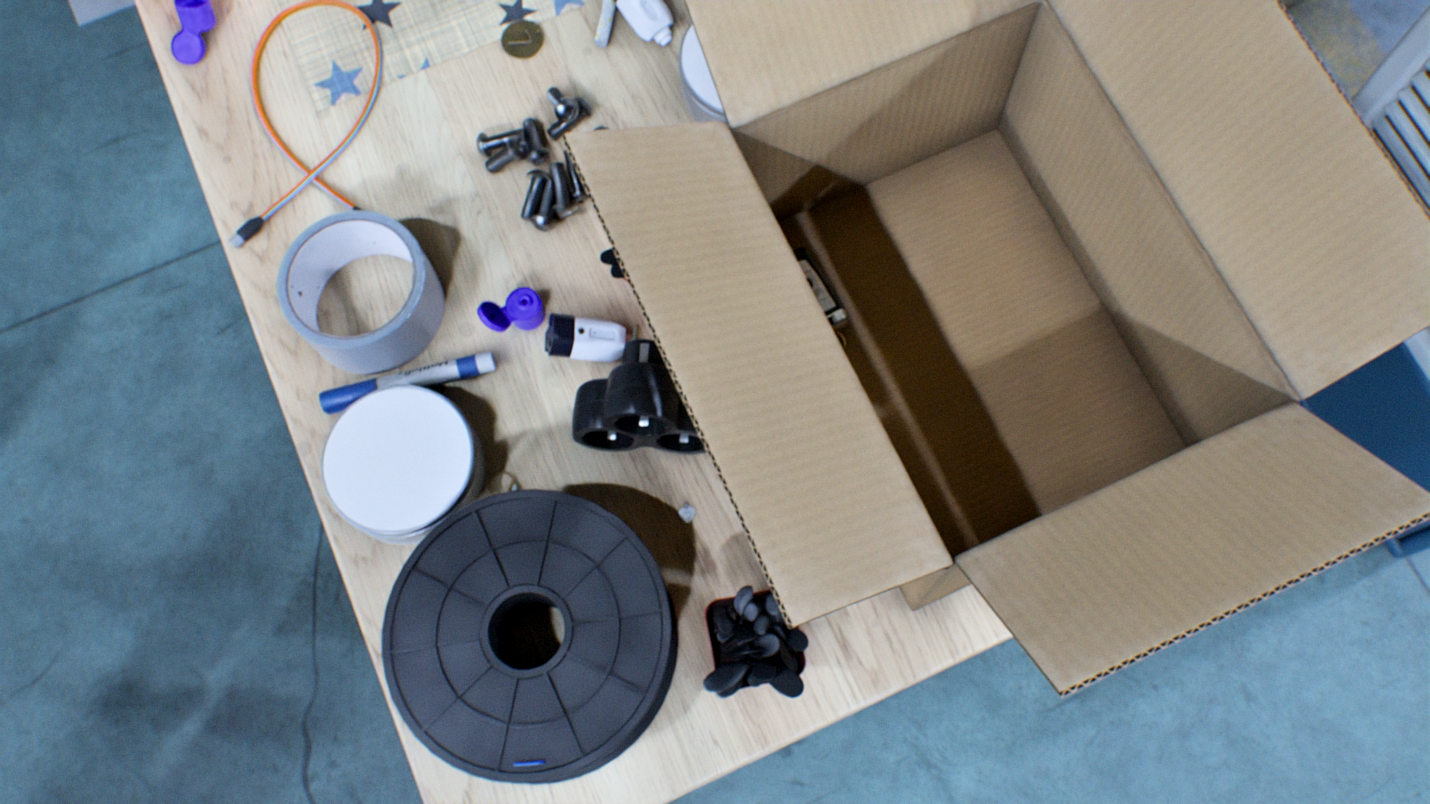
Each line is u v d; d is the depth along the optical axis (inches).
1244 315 30.76
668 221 29.79
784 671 32.29
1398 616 68.69
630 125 40.84
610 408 34.61
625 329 37.85
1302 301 29.18
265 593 70.61
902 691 68.10
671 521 36.76
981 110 38.26
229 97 41.53
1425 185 54.25
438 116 41.12
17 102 80.83
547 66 41.60
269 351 38.72
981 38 34.03
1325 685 67.66
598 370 38.26
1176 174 31.18
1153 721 67.30
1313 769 66.35
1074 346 37.63
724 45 31.82
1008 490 36.32
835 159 36.94
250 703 68.75
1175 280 33.11
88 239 77.69
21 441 73.74
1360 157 27.44
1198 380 34.23
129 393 74.50
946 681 68.21
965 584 34.83
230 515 72.05
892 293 38.30
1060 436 36.78
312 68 41.71
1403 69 52.04
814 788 66.67
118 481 72.84
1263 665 68.06
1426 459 61.63
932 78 34.93
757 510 26.94
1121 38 31.67
